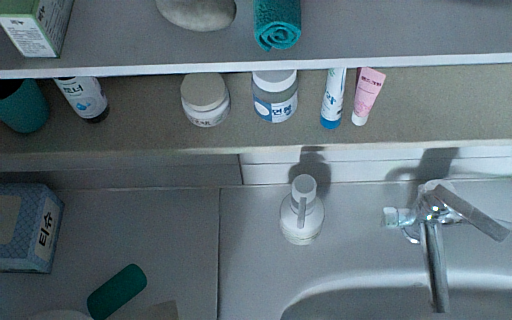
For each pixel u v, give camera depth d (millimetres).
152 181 869
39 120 751
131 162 804
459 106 753
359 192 875
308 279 819
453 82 770
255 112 761
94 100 717
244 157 794
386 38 503
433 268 740
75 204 885
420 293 896
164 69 506
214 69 507
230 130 751
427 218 746
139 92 783
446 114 749
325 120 728
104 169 825
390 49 497
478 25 505
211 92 716
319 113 757
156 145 745
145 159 795
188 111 731
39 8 462
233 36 510
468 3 516
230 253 841
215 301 810
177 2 489
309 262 830
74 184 875
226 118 759
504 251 826
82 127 762
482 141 732
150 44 510
